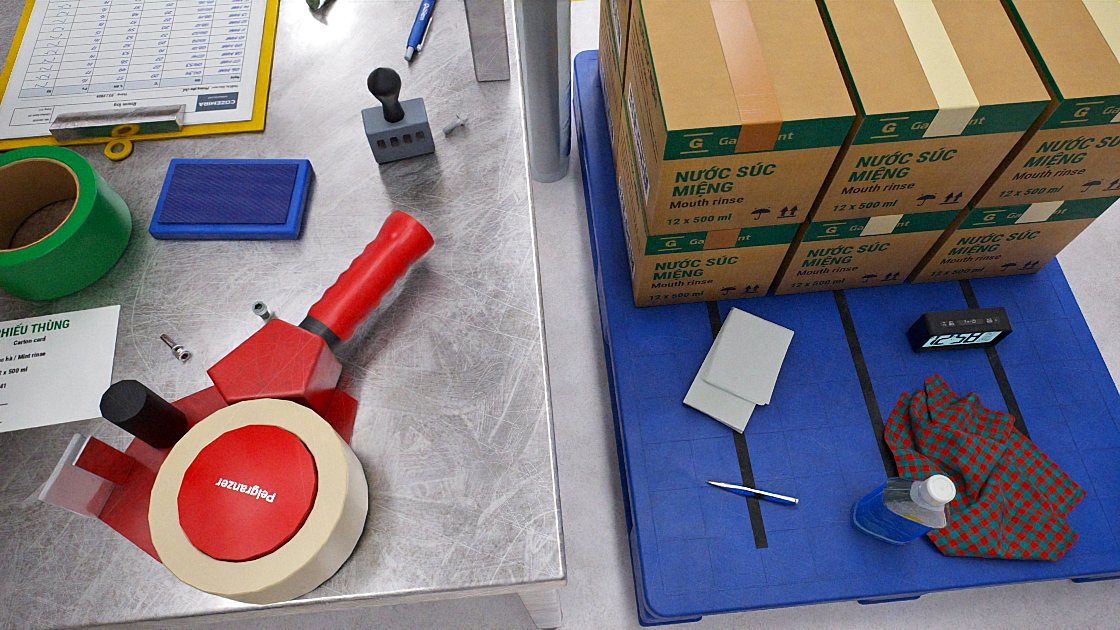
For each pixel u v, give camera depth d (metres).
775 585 1.056
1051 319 1.244
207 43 0.647
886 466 1.133
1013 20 0.954
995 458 1.096
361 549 0.455
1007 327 1.163
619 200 1.351
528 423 0.491
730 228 1.062
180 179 0.569
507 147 0.597
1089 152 0.979
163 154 0.597
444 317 0.528
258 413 0.441
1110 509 1.101
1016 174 1.008
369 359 0.513
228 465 0.423
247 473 0.421
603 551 1.224
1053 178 1.026
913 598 1.170
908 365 1.209
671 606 1.045
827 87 0.889
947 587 1.055
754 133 0.879
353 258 0.551
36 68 0.635
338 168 0.589
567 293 1.447
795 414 1.173
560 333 1.407
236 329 0.525
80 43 0.648
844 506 1.106
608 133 1.436
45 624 0.438
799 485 1.121
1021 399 1.181
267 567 0.401
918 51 0.913
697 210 1.013
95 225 0.522
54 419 0.494
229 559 0.402
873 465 1.134
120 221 0.549
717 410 1.162
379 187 0.580
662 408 1.179
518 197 0.575
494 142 0.600
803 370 1.207
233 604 0.442
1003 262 1.237
